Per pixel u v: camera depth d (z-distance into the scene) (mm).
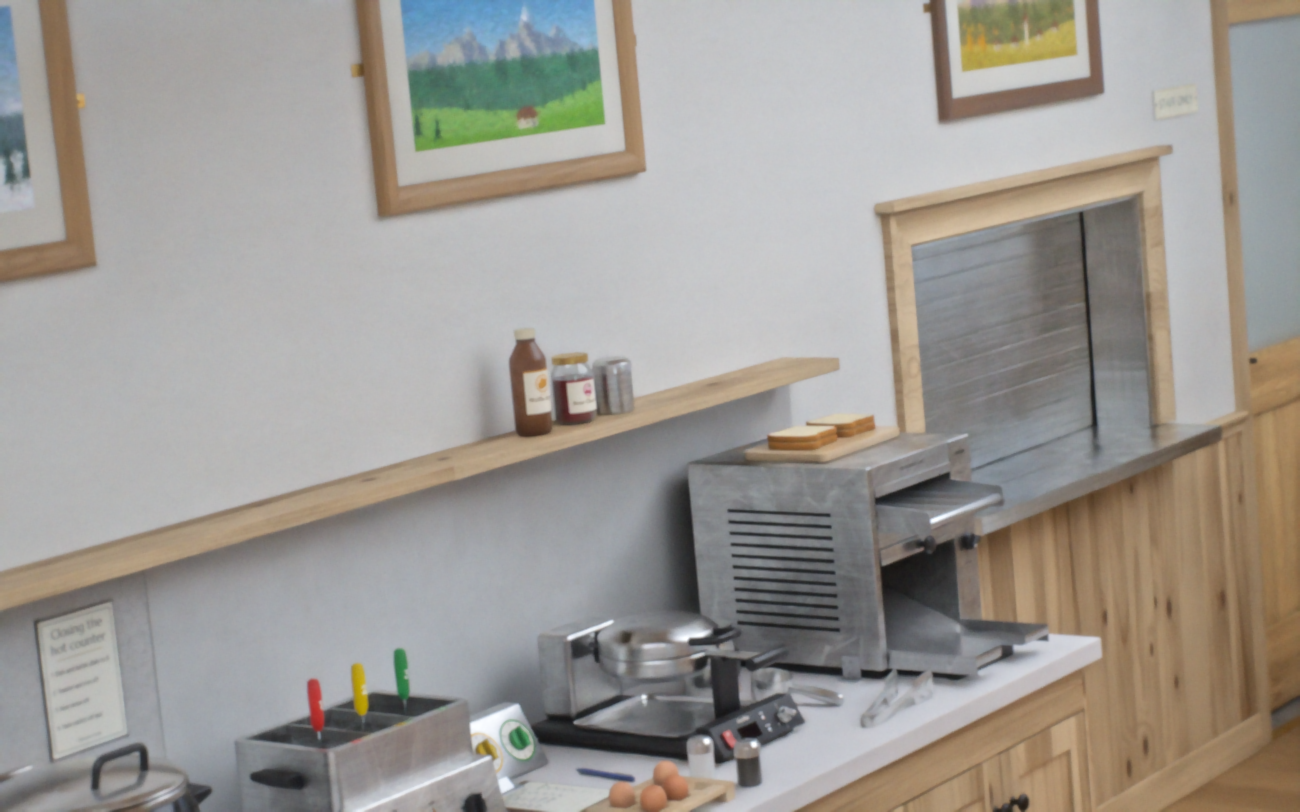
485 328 5089
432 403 4978
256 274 4632
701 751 4710
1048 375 7038
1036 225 6976
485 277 5087
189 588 4506
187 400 4514
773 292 5805
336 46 4774
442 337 4997
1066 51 6742
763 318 5778
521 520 5157
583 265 5310
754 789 4661
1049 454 6867
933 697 5147
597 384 5244
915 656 5263
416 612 4934
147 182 4440
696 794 4555
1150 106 7107
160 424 4468
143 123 4432
